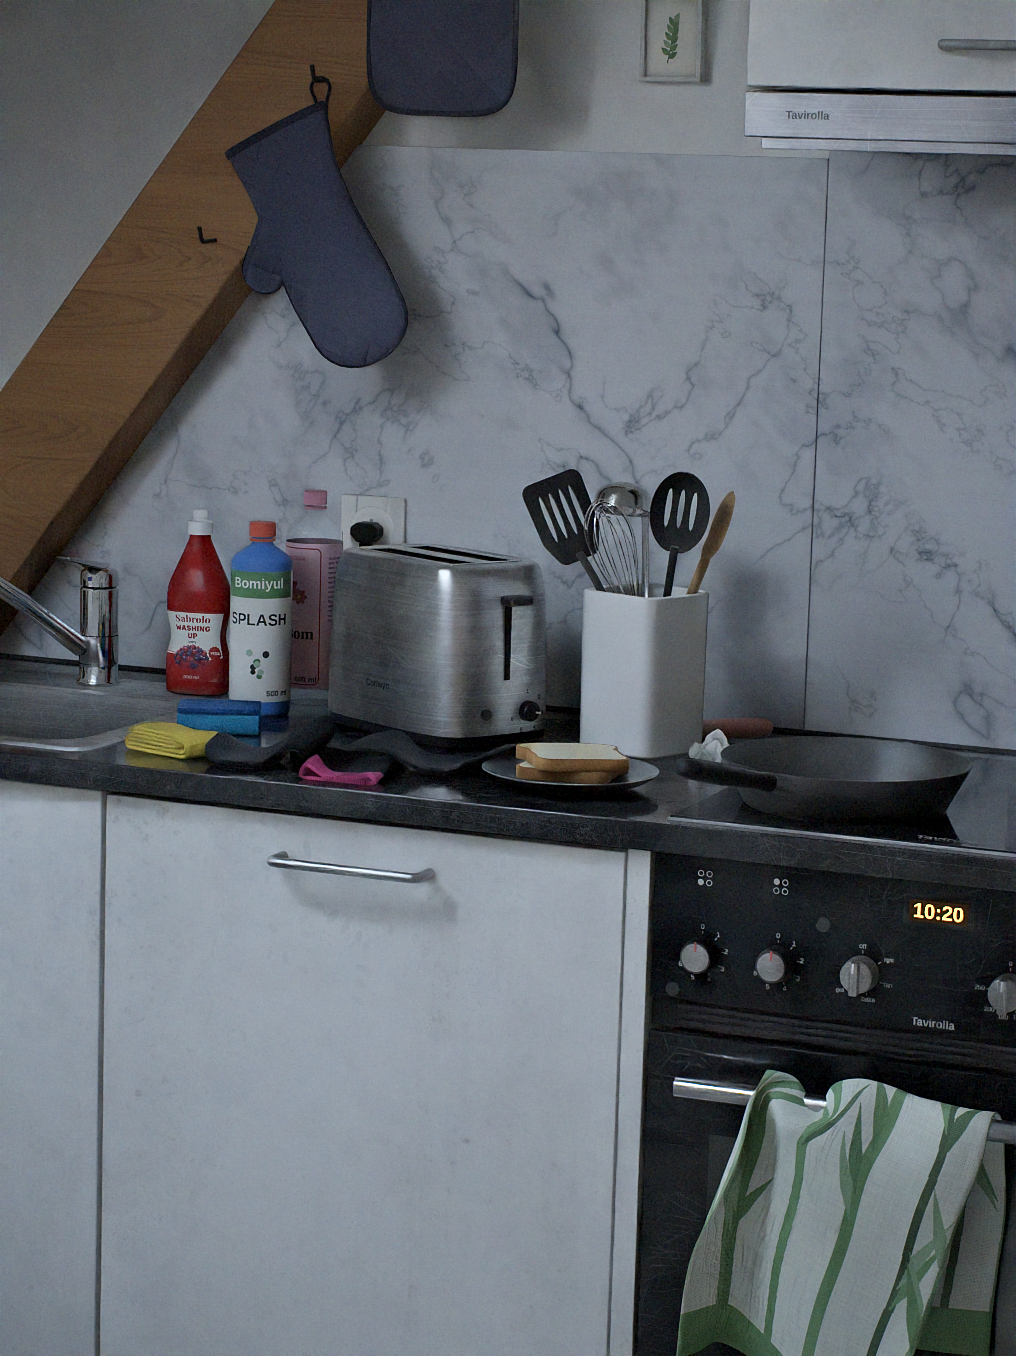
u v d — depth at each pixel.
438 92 3.925
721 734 3.729
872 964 3.342
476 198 4.041
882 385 3.879
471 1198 3.557
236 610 3.950
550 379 4.034
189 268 4.101
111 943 3.685
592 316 4.004
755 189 3.906
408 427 4.114
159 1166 3.698
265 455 4.193
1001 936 3.297
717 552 3.982
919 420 3.867
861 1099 3.297
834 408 3.904
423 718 3.779
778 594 3.960
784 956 3.367
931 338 3.849
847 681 3.941
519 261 4.030
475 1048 3.532
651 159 3.950
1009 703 3.870
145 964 3.672
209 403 4.214
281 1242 3.652
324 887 3.576
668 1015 3.452
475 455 4.085
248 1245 3.668
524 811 3.453
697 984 3.427
